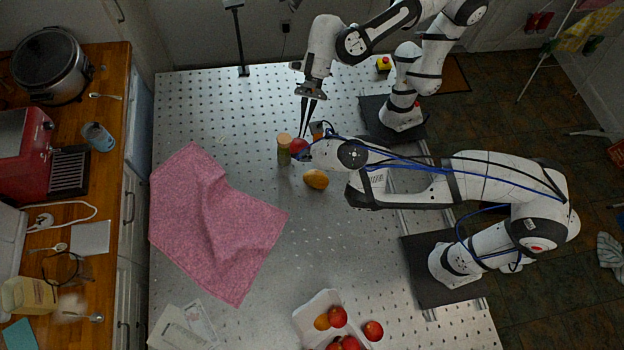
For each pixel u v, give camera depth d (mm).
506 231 834
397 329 1208
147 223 1483
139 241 1365
